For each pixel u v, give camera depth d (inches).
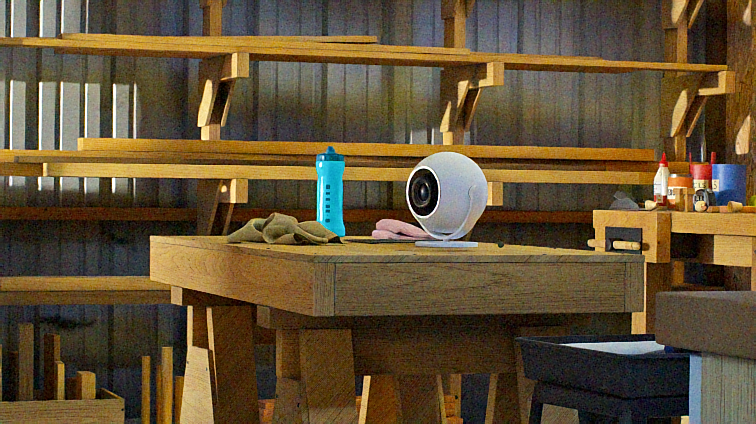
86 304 202.04
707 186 217.49
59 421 198.41
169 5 223.68
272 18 228.21
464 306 121.54
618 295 125.35
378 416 163.67
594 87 243.13
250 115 228.11
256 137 227.85
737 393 45.64
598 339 117.86
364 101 232.53
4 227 217.49
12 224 217.69
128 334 222.78
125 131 222.09
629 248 201.04
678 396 105.78
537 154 224.75
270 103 228.17
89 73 220.51
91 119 220.68
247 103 227.95
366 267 119.19
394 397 163.66
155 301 204.61
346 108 231.53
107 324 222.46
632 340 118.92
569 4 241.73
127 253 222.45
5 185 217.51
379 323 129.14
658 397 105.09
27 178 218.80
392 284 119.81
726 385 46.14
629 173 222.33
